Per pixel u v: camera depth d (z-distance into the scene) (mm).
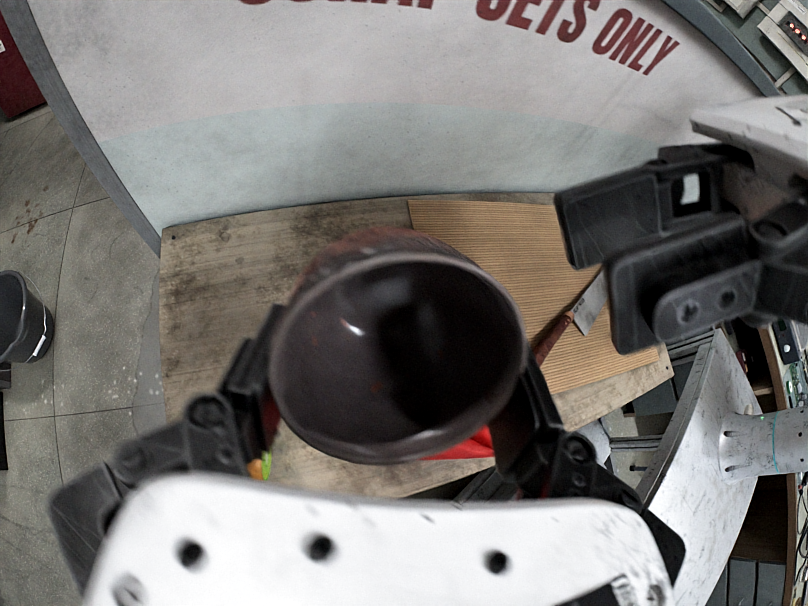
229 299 365
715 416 474
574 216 106
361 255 80
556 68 292
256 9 178
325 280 75
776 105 63
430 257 77
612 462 1203
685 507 395
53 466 717
